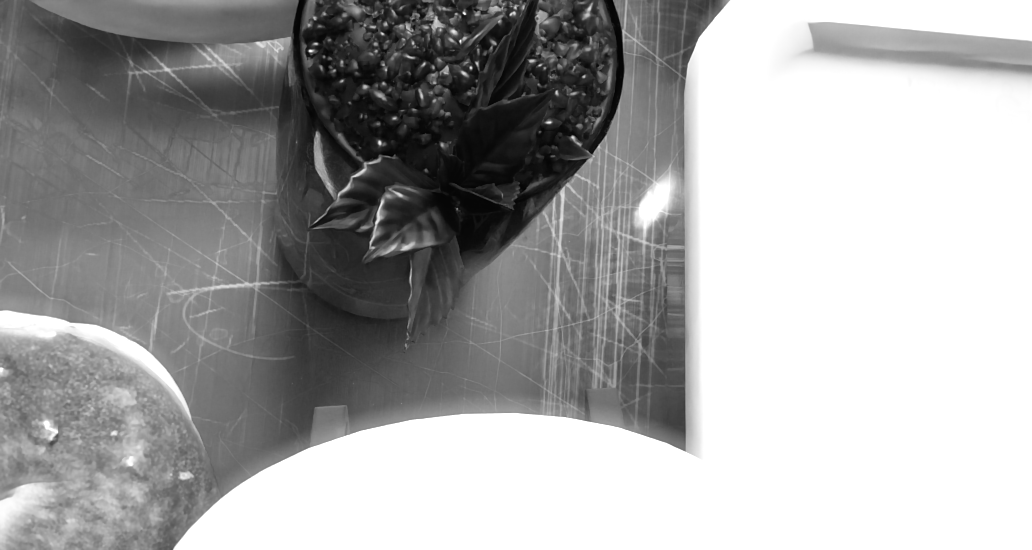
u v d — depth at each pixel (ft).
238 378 1.427
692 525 0.512
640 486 0.521
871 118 1.258
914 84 1.271
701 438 1.154
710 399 1.157
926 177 1.258
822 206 1.234
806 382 1.204
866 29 1.245
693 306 1.186
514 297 1.494
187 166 1.454
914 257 1.242
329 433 0.639
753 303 1.185
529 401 1.478
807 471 1.190
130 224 1.433
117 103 1.452
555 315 1.499
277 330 1.442
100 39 1.460
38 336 1.211
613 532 0.493
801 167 1.237
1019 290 1.255
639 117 1.555
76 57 1.452
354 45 1.006
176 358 1.419
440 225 0.937
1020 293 1.255
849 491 1.194
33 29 1.449
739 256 1.183
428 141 1.007
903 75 1.268
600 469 0.524
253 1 1.320
